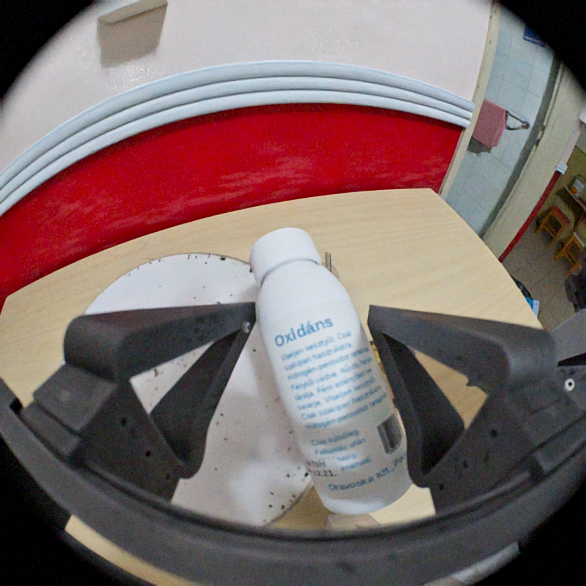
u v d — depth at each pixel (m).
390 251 0.270
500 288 0.243
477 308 0.224
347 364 0.081
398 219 0.309
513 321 0.212
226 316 0.076
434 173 0.378
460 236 0.299
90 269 0.245
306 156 0.295
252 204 0.334
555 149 0.396
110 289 0.199
